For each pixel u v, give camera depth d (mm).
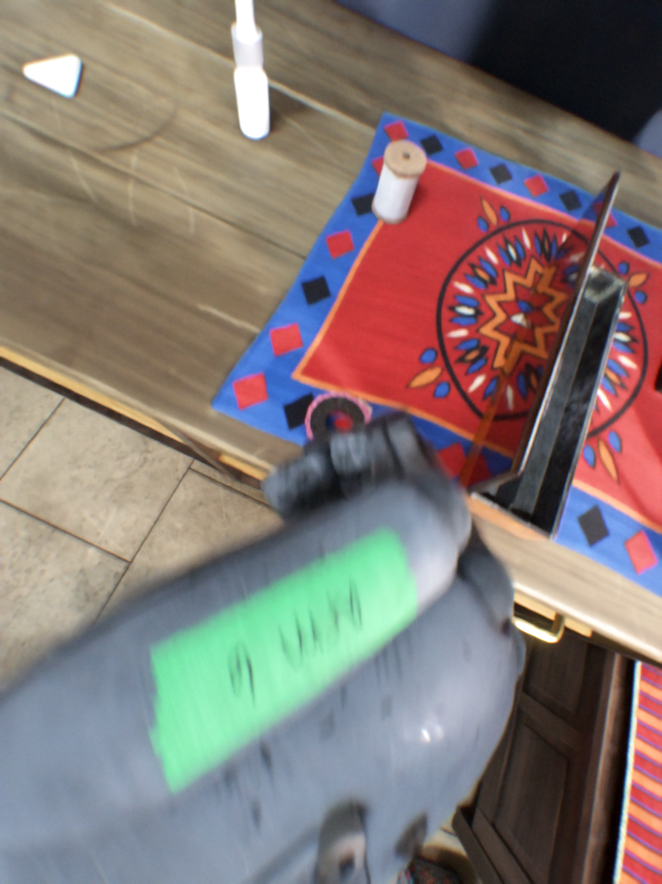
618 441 260
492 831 770
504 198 317
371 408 221
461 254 291
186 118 293
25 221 245
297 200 284
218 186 277
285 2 356
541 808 697
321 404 218
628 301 302
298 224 277
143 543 966
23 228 243
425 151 320
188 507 1005
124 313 235
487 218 307
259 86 263
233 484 1040
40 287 232
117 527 965
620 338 289
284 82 322
